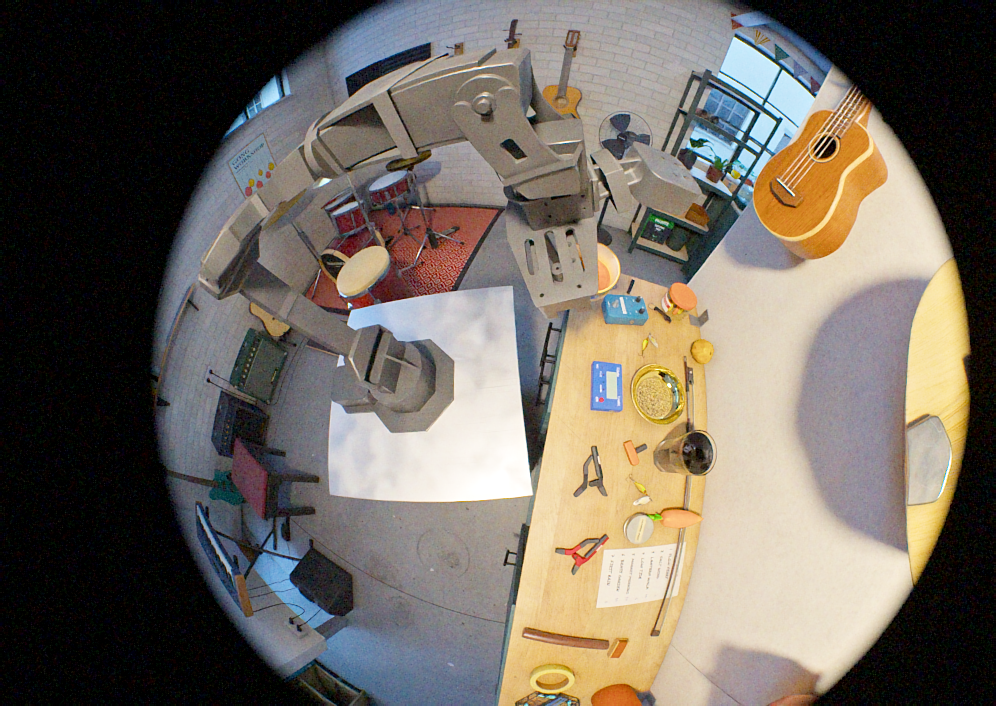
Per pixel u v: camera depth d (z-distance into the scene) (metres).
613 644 0.311
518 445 0.435
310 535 0.789
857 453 0.141
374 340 0.303
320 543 0.795
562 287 0.144
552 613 0.343
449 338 0.494
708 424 0.540
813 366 0.255
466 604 0.888
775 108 0.508
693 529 0.440
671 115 0.965
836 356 0.207
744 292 0.460
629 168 0.113
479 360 0.485
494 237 1.857
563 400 0.518
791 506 0.234
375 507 1.009
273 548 0.570
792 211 0.186
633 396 0.510
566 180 0.094
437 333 0.495
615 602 0.362
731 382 0.482
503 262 1.751
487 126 0.060
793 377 0.300
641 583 0.384
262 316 0.856
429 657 0.648
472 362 0.482
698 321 0.660
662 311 0.638
